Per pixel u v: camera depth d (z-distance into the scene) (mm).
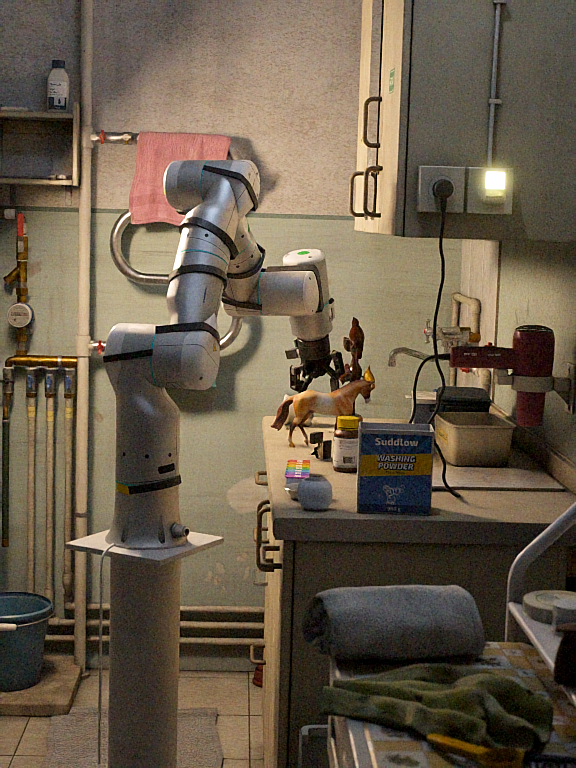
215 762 3406
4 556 4049
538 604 1680
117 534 2578
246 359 3999
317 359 3141
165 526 2575
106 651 4095
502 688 1455
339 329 3997
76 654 4002
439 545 2321
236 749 3514
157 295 3967
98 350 3896
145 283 3880
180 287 2568
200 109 3905
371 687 1484
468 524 2305
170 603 2601
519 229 2508
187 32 3877
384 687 1479
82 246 3853
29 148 3903
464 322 3898
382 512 2342
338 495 2490
